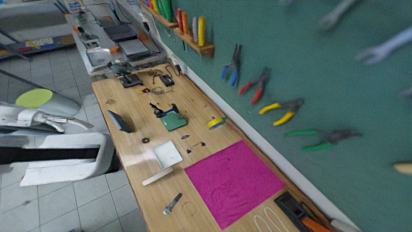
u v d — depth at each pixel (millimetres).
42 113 476
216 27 309
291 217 467
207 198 500
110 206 1064
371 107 164
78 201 1076
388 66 133
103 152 984
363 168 220
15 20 1861
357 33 137
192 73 727
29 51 1946
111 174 1195
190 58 559
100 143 1000
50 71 1932
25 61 2040
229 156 592
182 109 730
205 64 475
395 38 111
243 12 229
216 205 489
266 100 319
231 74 376
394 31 119
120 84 821
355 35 139
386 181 202
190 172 549
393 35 120
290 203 490
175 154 586
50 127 1366
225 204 491
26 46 2013
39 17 1937
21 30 1977
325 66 178
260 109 362
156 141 621
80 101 1645
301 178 445
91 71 799
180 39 525
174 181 529
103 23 985
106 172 1044
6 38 1984
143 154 585
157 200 492
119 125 554
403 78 130
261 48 243
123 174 1199
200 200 496
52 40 2130
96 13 915
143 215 466
